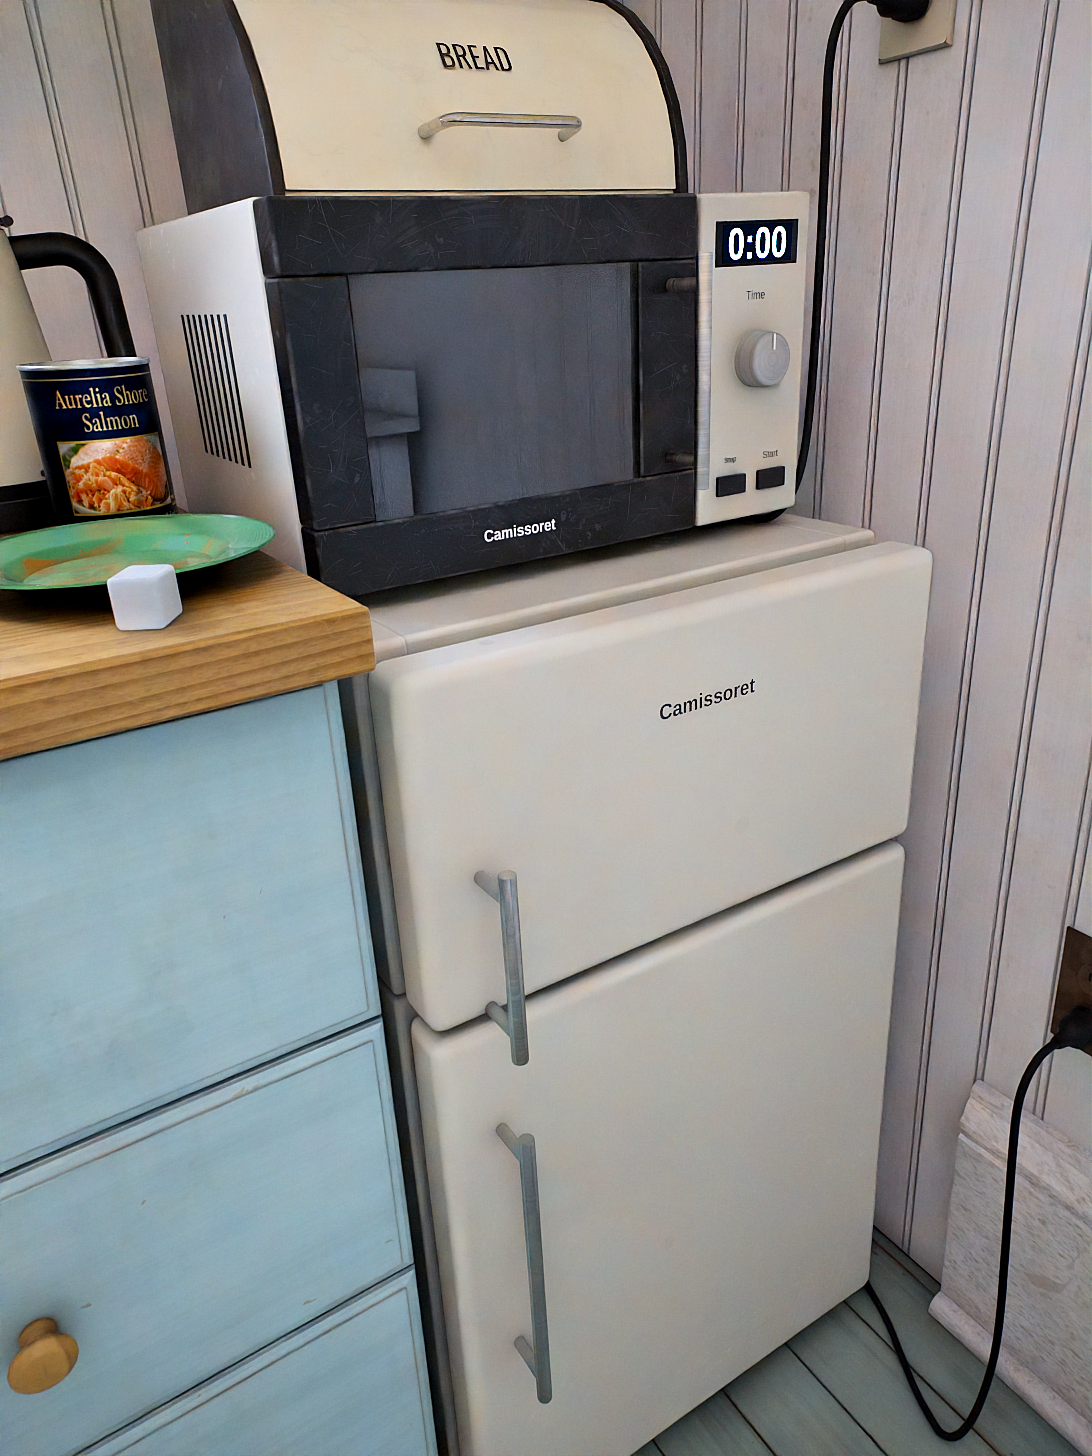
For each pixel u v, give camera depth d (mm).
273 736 602
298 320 644
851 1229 1094
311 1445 795
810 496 1062
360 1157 735
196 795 588
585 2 886
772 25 966
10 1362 637
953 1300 1153
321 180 728
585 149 826
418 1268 894
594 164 833
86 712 503
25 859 549
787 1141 981
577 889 739
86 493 727
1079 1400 1038
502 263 704
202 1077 647
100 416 711
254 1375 744
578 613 745
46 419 712
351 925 671
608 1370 936
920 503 952
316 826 635
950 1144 1126
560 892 731
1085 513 826
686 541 884
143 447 735
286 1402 768
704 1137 909
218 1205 682
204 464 878
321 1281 750
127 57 977
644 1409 985
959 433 902
